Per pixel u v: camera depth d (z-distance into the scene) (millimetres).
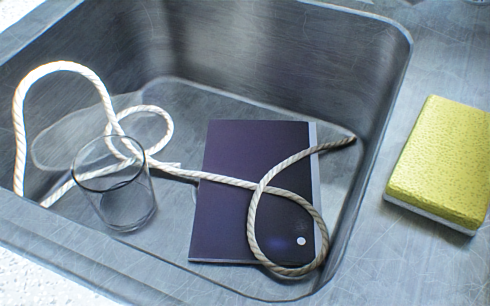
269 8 535
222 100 657
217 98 660
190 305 277
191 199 542
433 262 294
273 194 532
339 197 541
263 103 647
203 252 485
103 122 613
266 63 595
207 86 673
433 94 401
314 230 501
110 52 588
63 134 548
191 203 538
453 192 304
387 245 303
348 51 530
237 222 508
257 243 489
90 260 298
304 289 465
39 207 327
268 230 500
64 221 319
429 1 502
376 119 547
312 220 510
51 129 528
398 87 411
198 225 507
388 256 297
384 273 289
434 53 440
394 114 385
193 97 662
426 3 499
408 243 303
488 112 354
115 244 306
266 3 532
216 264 485
